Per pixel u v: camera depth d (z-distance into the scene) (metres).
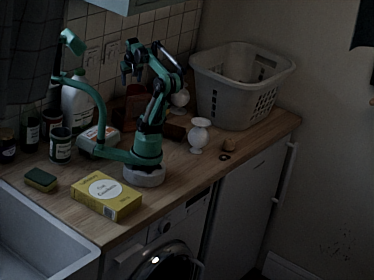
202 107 2.546
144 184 2.091
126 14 1.984
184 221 2.284
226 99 2.441
